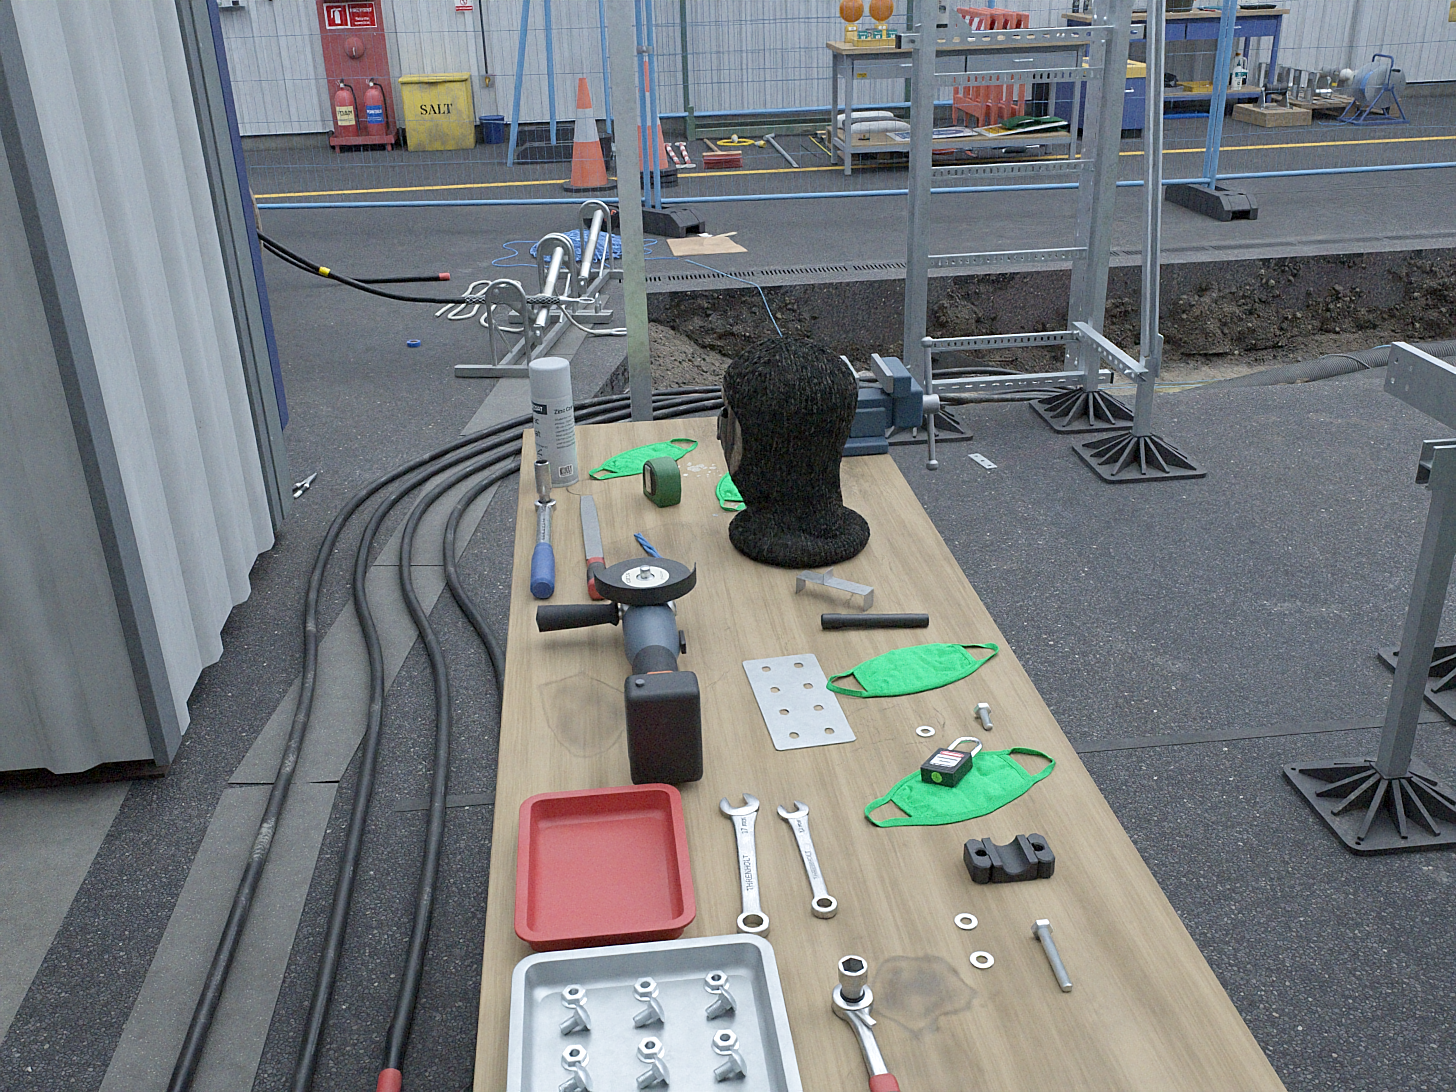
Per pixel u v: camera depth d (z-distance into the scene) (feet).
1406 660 8.656
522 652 5.529
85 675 9.299
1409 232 24.947
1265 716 10.213
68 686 9.255
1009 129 32.929
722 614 5.778
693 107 37.962
